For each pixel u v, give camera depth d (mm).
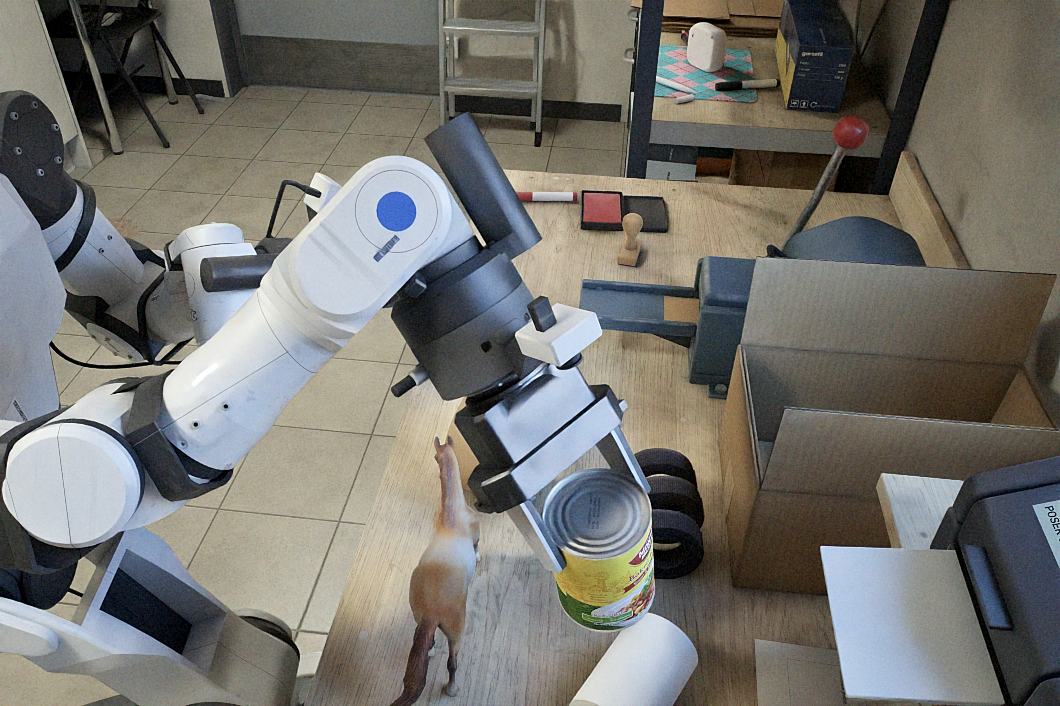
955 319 921
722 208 1502
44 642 908
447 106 3939
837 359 962
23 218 777
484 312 538
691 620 858
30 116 871
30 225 781
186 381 546
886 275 902
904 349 945
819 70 1560
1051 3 1053
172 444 548
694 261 1369
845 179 1941
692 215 1482
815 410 721
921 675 519
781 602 876
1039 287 894
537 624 852
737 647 835
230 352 544
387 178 505
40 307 808
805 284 916
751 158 1912
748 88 1675
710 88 1682
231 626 1091
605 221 1435
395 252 513
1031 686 477
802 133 1551
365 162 3542
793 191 1553
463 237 547
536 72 3598
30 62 3068
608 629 645
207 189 3348
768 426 1034
